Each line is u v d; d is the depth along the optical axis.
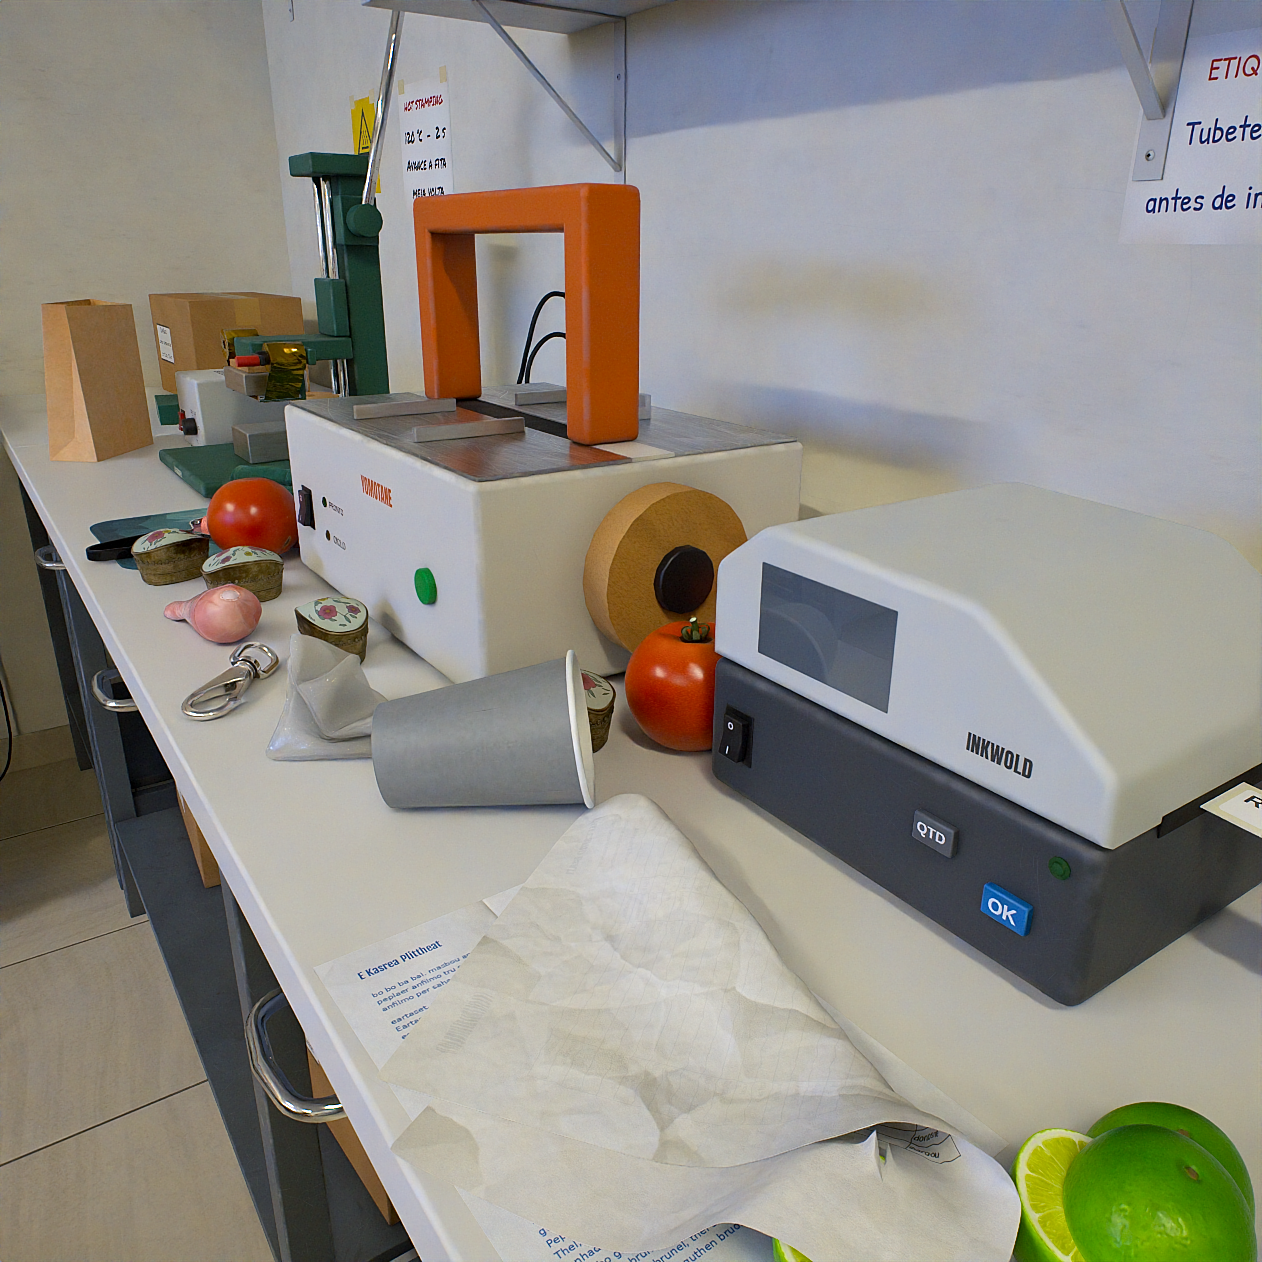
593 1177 0.344
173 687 0.723
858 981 0.438
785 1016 0.404
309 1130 0.864
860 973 0.443
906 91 0.870
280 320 2.021
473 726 0.535
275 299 2.004
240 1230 1.249
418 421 0.821
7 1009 1.605
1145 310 0.737
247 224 2.277
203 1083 1.467
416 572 0.708
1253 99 0.653
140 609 0.877
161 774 1.921
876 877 0.488
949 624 0.421
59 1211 1.272
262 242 2.305
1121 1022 0.416
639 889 0.482
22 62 1.967
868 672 0.466
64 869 1.966
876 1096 0.348
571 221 0.681
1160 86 0.696
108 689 1.685
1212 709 0.419
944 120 0.845
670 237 1.174
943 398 0.899
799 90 0.969
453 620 0.685
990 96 0.806
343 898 0.491
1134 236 0.732
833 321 0.990
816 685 0.497
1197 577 0.478
